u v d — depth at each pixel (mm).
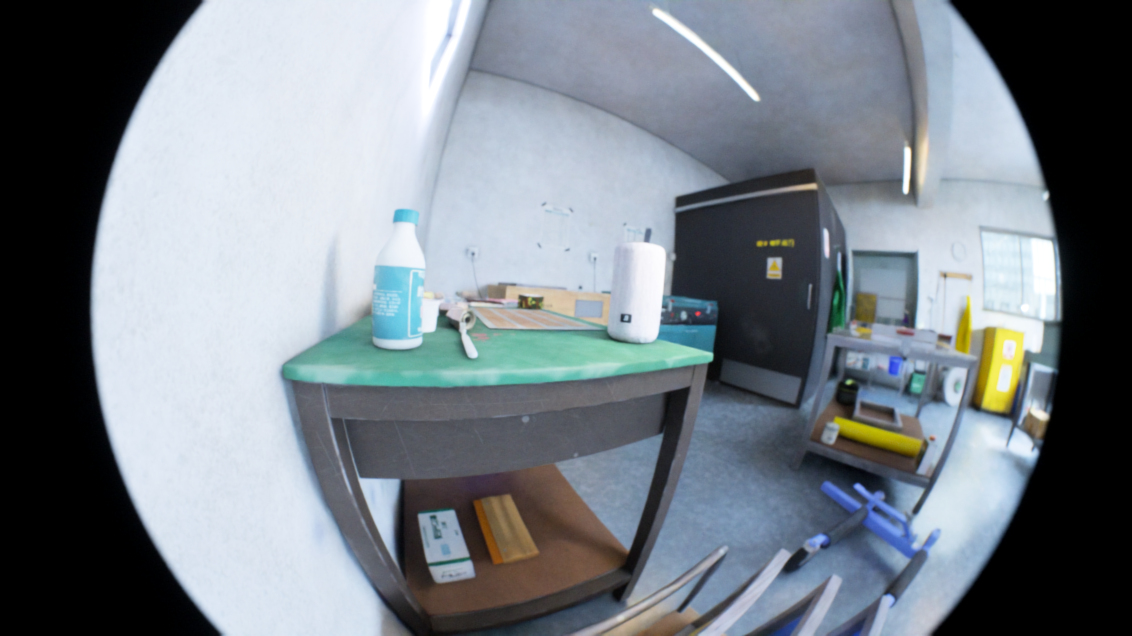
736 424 1683
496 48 1667
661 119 2715
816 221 1734
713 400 2185
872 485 646
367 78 214
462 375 238
